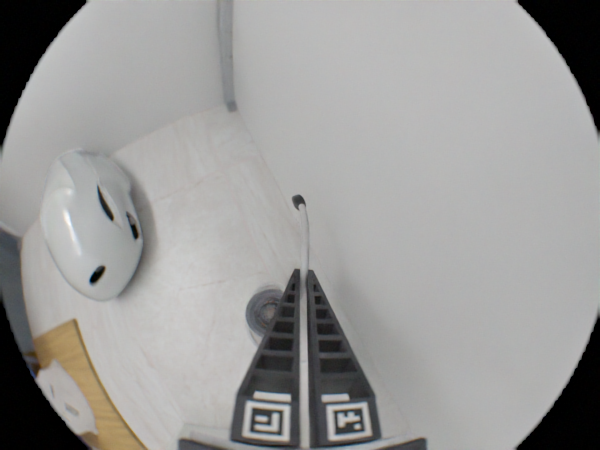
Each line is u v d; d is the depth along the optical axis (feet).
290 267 1.039
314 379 0.263
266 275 1.007
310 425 0.225
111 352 0.683
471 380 0.317
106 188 0.676
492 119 0.174
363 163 0.476
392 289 0.565
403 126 0.327
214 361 0.819
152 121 1.105
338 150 0.542
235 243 1.034
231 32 0.796
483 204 0.242
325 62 0.410
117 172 0.834
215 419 0.693
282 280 1.011
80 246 0.507
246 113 1.172
